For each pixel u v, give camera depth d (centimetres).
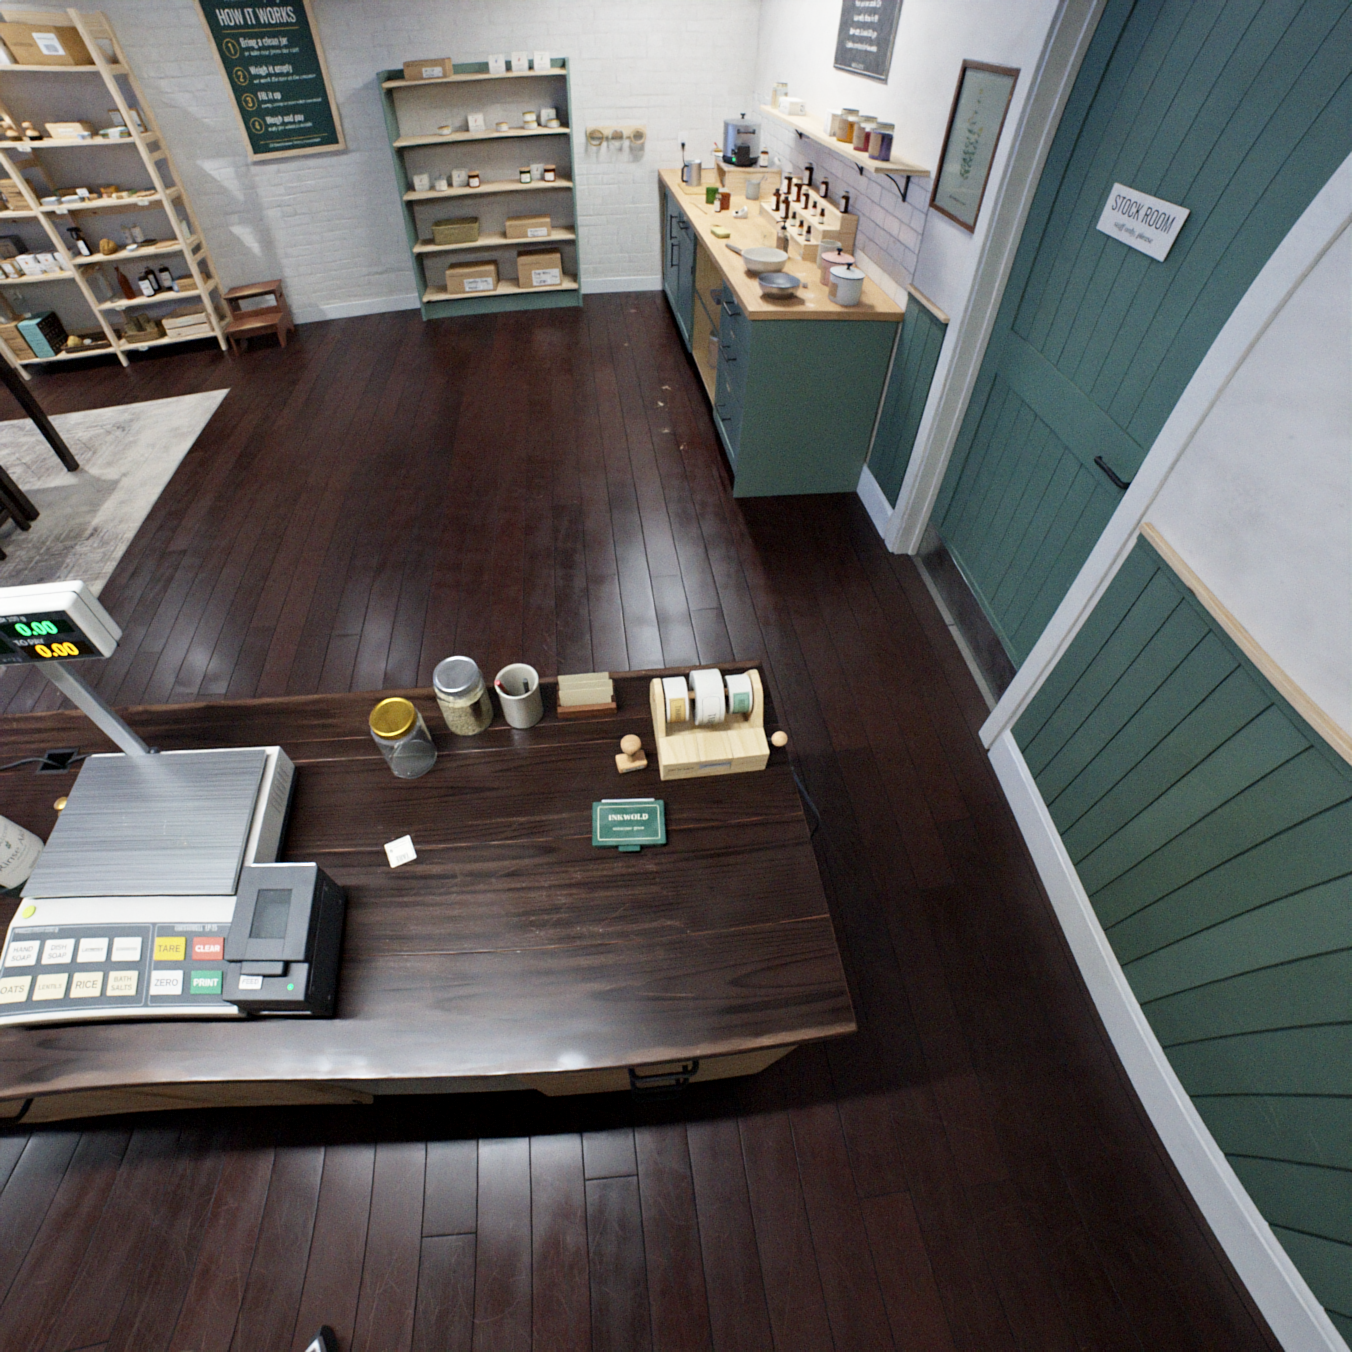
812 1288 119.8
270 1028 79.2
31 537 297.6
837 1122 141.0
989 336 203.5
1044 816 180.2
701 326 371.2
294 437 350.0
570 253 454.4
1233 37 113.8
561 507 300.6
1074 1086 142.6
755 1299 118.8
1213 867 121.0
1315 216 93.9
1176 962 130.3
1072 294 162.8
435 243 416.4
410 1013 81.7
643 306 458.0
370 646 246.4
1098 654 155.9
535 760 109.2
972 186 182.6
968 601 238.3
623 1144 139.3
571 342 417.8
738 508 299.0
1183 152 124.2
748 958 87.1
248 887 80.5
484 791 105.3
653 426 346.0
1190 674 125.9
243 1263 122.8
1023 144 159.7
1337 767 96.8
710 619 254.0
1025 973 162.3
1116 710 149.7
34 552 289.2
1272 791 108.1
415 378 390.4
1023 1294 118.7
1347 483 93.8
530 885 94.7
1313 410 97.5
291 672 237.9
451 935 89.4
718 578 268.8
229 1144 136.6
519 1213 129.3
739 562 275.1
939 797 201.2
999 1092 142.9
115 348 424.9
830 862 188.4
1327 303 94.4
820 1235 125.7
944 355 215.1
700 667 122.0
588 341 418.3
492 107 375.2
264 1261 122.9
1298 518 101.4
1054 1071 145.2
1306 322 97.4
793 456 290.0
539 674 237.1
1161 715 134.7
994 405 209.0
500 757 109.6
